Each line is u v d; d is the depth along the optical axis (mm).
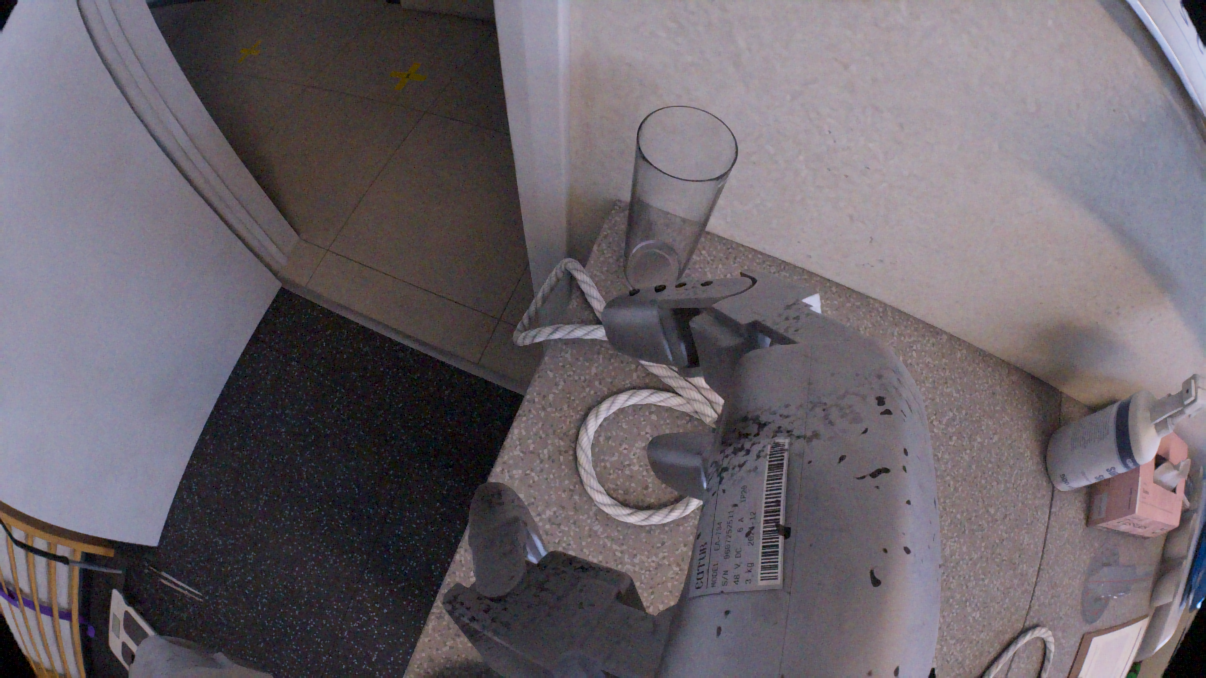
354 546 1126
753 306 123
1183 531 255
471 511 131
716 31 269
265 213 1252
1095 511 336
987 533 347
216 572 1049
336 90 1709
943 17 194
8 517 439
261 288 1291
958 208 300
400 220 1485
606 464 367
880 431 66
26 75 276
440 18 1885
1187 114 97
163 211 851
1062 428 368
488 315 1381
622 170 420
